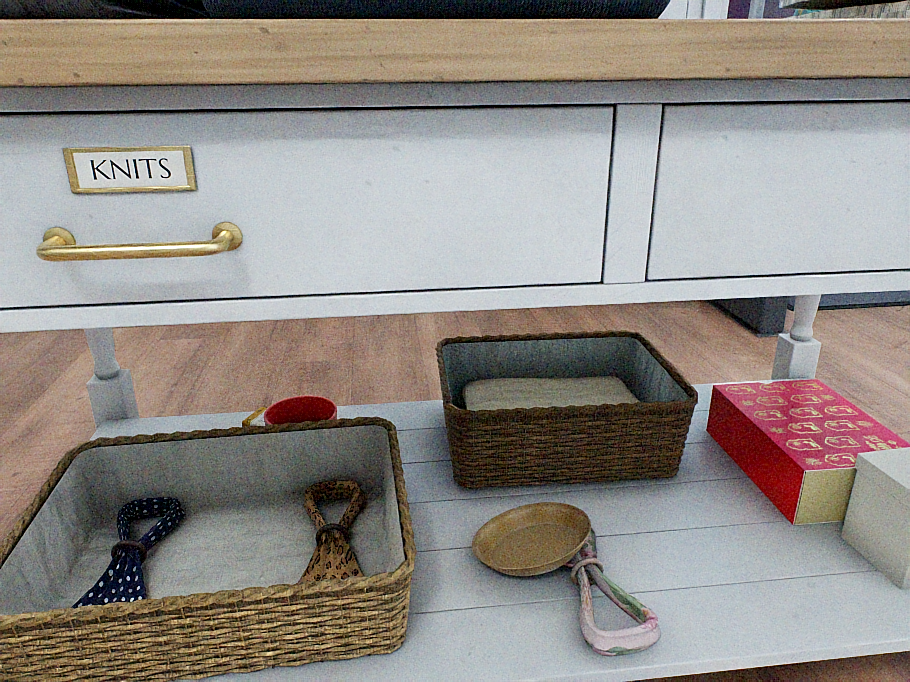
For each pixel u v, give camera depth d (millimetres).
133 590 778
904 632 735
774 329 2055
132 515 901
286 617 662
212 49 364
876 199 476
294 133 415
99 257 395
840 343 1988
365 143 422
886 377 1772
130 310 443
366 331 2105
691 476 1015
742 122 445
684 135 443
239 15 381
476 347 1180
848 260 491
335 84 407
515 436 950
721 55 396
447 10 389
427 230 446
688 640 727
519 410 929
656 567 832
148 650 654
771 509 939
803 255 485
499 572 826
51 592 768
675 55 393
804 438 949
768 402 1050
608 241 464
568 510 876
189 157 410
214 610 643
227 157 415
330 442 949
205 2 376
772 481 949
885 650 728
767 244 479
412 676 687
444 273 458
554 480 990
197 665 674
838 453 912
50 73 359
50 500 800
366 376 1801
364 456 962
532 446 959
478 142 429
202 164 415
